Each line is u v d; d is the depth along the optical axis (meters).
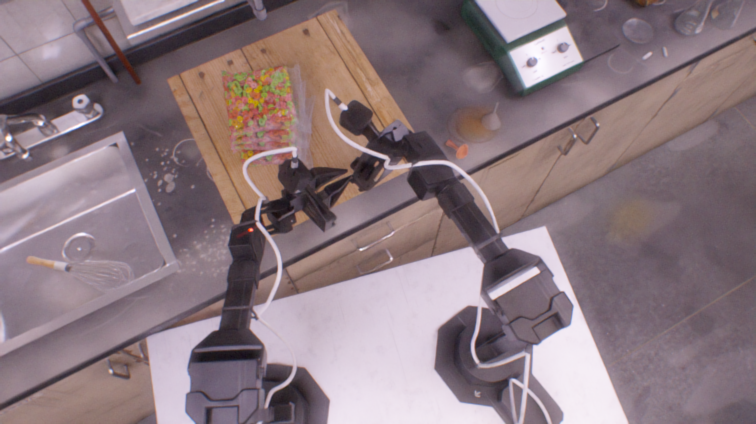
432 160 0.908
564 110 1.395
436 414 1.165
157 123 1.374
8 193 1.312
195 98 1.400
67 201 1.444
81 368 1.171
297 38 1.472
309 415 1.154
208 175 1.321
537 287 0.809
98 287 1.381
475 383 1.159
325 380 1.189
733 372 2.031
